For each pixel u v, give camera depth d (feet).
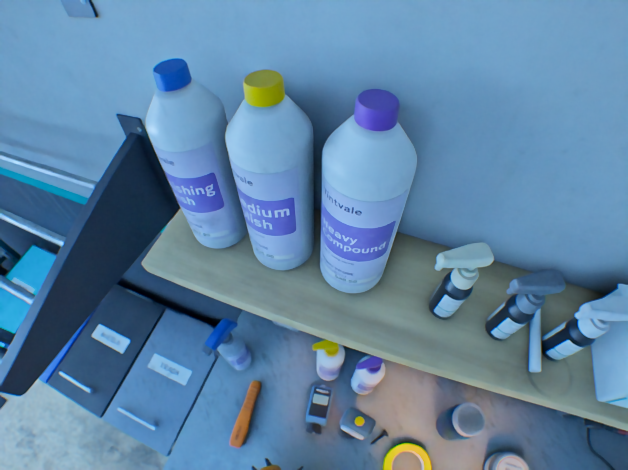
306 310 1.316
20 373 1.274
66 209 2.993
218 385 2.763
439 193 1.268
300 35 0.968
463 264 0.971
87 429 4.980
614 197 0.972
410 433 2.521
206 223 1.324
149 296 4.378
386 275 1.403
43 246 4.562
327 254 1.213
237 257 1.460
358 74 1.009
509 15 0.722
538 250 1.291
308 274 1.410
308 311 1.313
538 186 1.067
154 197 1.892
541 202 1.110
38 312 1.309
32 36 1.326
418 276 1.398
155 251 1.480
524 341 1.218
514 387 1.119
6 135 2.238
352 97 1.083
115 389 3.268
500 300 1.324
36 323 1.308
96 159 2.008
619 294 1.105
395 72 0.960
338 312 1.309
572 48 0.719
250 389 2.645
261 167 0.944
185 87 0.956
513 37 0.756
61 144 2.025
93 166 2.097
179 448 2.455
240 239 1.496
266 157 0.916
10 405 5.140
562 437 2.423
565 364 1.155
